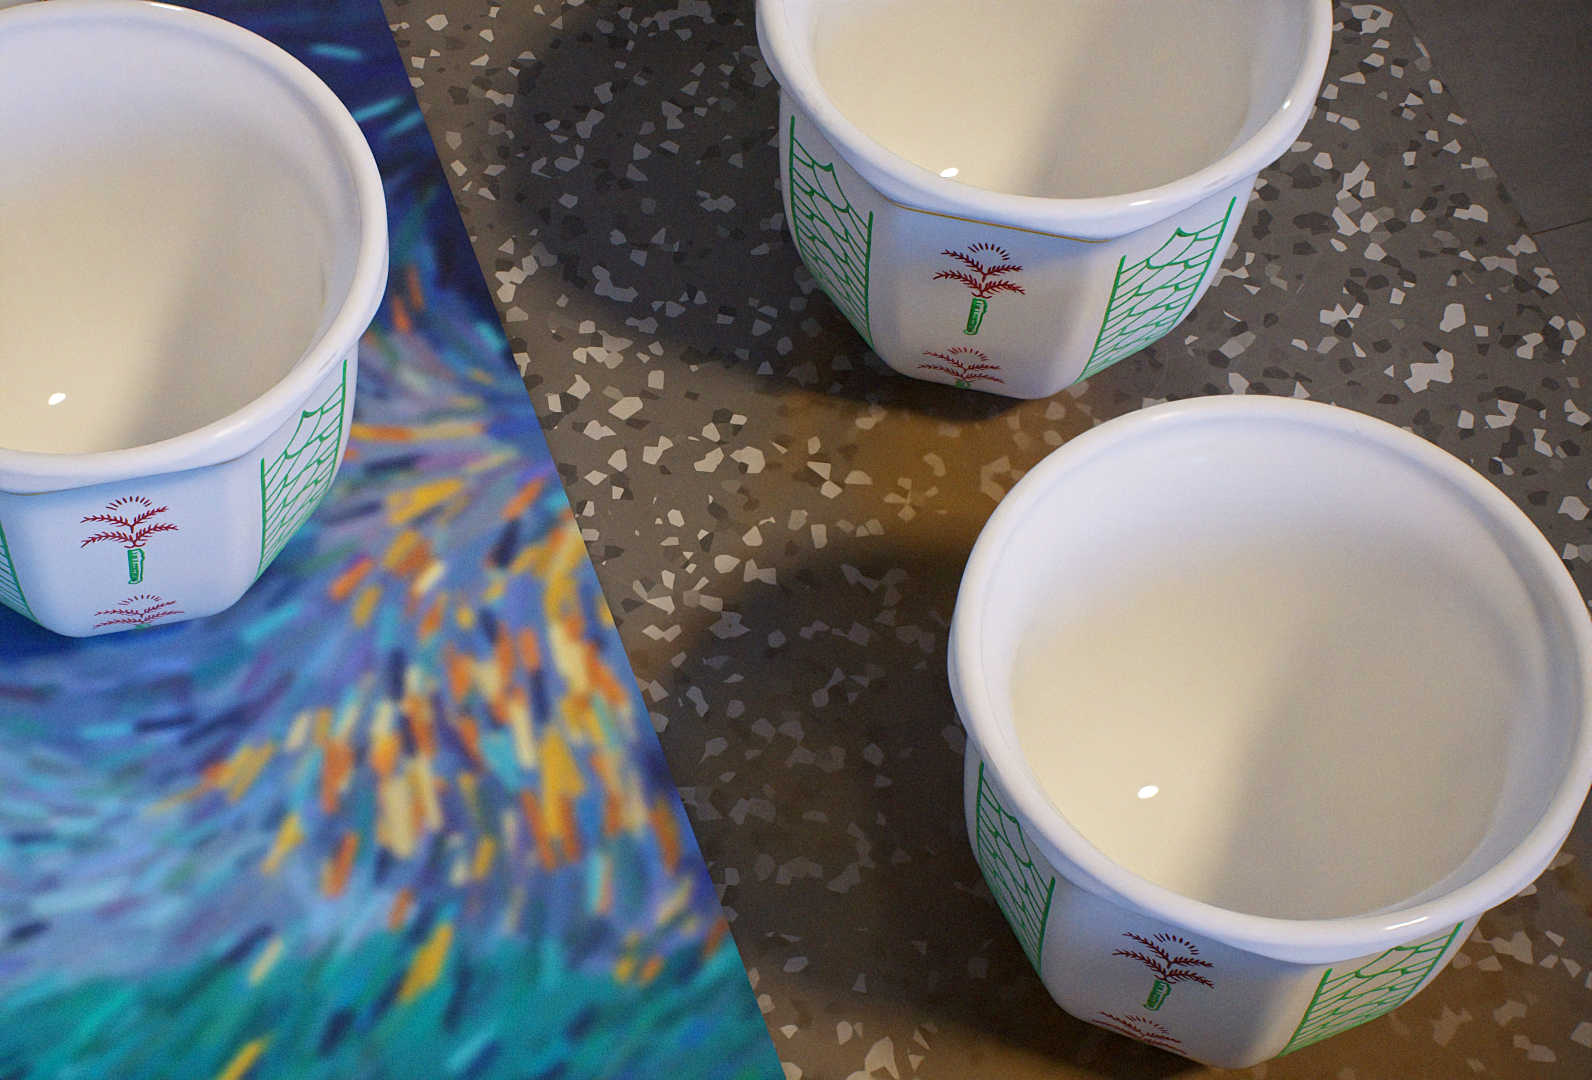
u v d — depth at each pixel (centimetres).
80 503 39.0
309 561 44.2
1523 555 38.0
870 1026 41.1
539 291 46.6
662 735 43.1
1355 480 38.9
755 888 42.1
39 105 41.7
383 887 41.8
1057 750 41.5
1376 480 38.9
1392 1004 39.0
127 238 43.6
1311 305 46.8
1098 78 46.0
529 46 48.8
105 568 40.3
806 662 43.7
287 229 42.0
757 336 46.3
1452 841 39.5
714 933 41.6
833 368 46.1
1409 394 46.1
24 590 40.8
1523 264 47.3
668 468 45.2
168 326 44.4
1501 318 46.8
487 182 47.6
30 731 42.8
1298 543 39.8
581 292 46.6
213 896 41.7
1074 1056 41.0
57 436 44.4
